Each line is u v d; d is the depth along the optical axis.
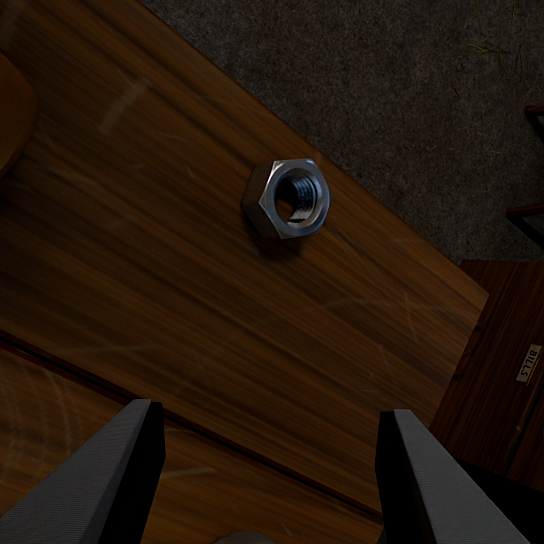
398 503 0.085
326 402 0.276
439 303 0.303
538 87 1.624
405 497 0.085
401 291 0.290
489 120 1.553
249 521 0.264
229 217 0.245
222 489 0.256
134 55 0.221
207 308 0.244
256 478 0.263
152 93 0.225
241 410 0.256
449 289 0.305
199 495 0.251
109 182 0.221
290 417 0.268
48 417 0.219
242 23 1.213
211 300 0.245
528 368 1.175
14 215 0.207
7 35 0.201
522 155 1.622
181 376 0.242
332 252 0.270
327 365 0.275
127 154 0.223
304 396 0.270
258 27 1.230
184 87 0.230
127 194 0.225
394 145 1.420
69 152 0.213
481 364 1.265
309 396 0.272
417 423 0.099
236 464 0.258
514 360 1.210
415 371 0.300
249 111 0.244
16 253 0.209
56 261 0.215
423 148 1.461
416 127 1.445
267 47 1.244
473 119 1.527
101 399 0.228
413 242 0.291
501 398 1.192
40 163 0.209
